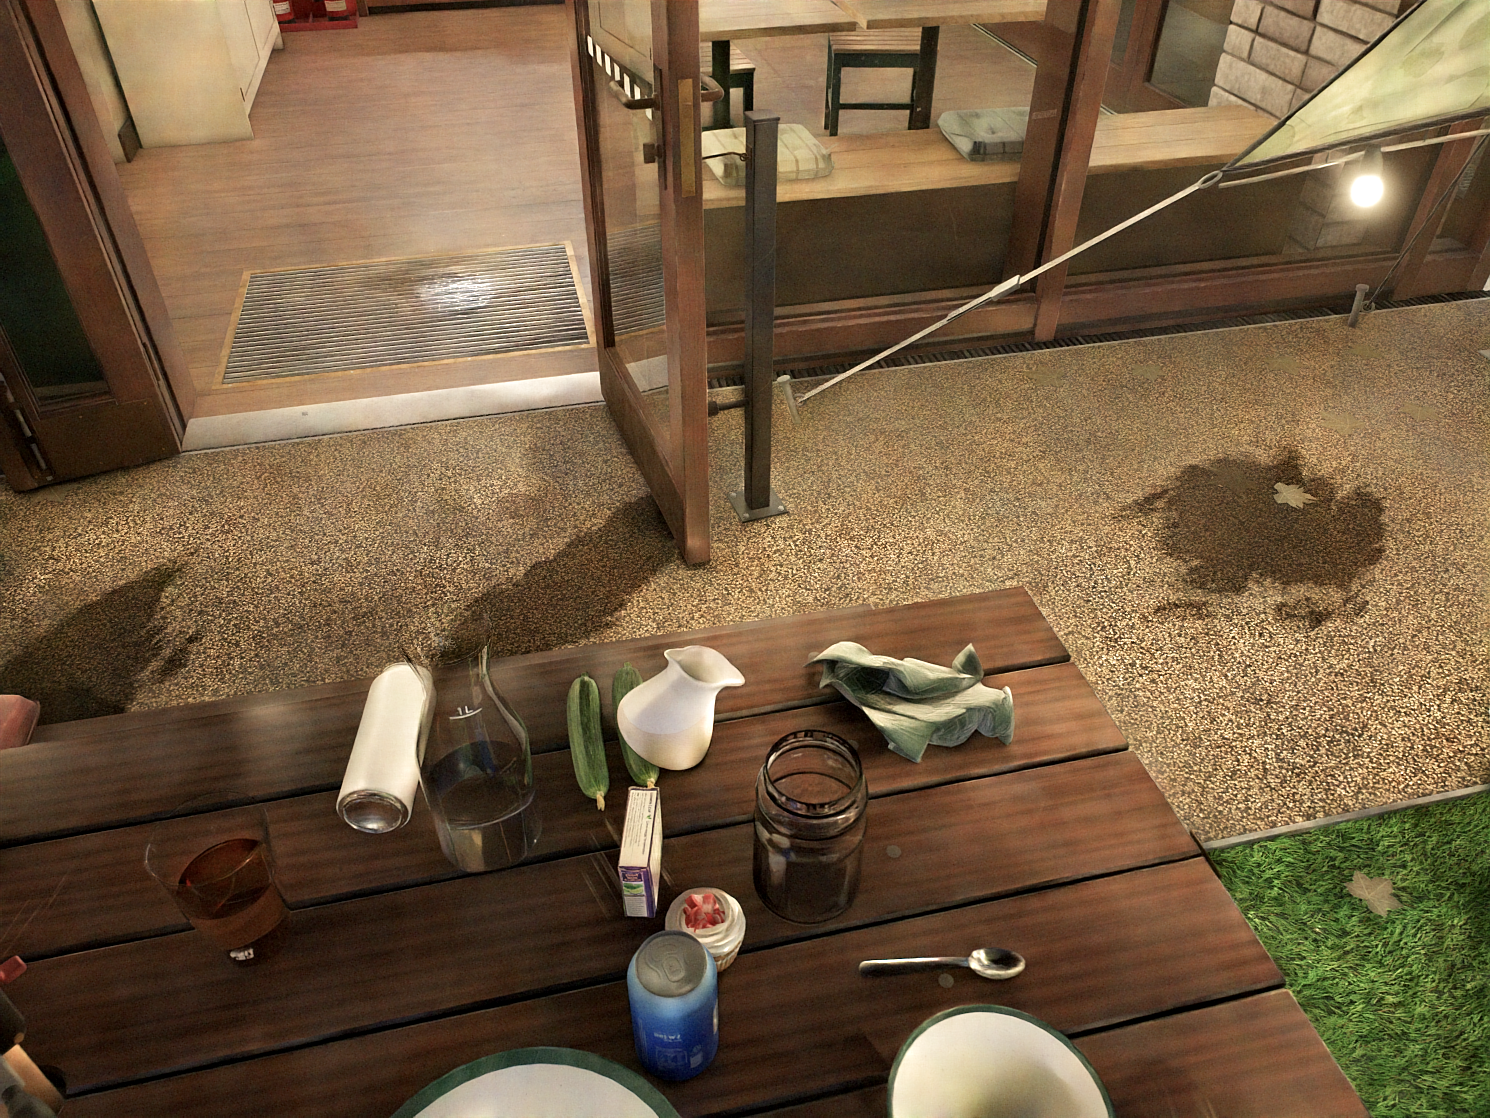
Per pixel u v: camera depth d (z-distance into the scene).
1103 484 2.758
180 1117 0.828
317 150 4.633
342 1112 0.831
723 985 0.909
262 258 3.799
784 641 1.227
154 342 2.788
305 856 1.008
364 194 4.252
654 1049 0.814
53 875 0.992
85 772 1.084
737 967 0.922
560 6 6.559
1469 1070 1.628
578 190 4.282
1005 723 1.084
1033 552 2.548
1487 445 2.898
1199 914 0.961
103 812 1.046
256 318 3.453
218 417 2.985
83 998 0.901
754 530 2.612
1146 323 3.386
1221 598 2.425
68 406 2.653
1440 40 2.099
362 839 1.022
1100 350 3.292
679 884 0.984
